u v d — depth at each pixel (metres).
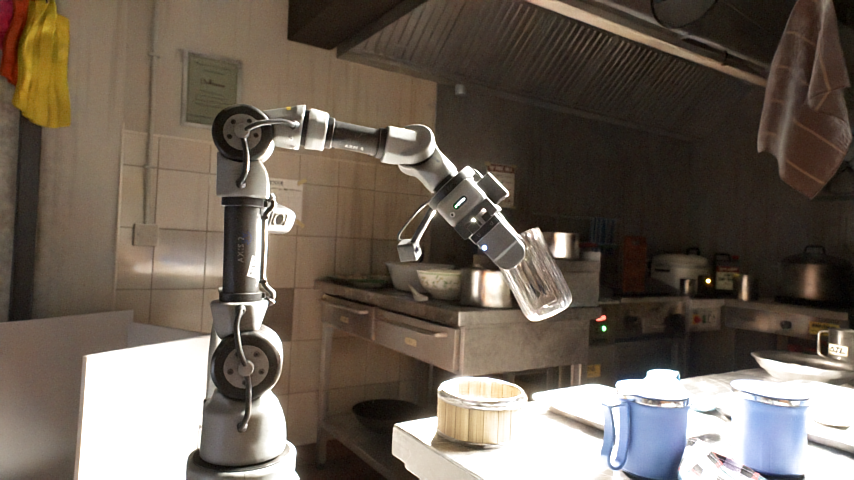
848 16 3.230
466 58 2.943
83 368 1.230
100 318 1.860
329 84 2.739
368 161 2.861
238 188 0.615
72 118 2.017
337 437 2.488
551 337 1.937
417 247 0.723
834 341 1.466
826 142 1.681
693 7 2.380
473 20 2.800
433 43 2.802
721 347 4.136
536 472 0.681
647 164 4.101
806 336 3.020
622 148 3.945
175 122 2.363
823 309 2.987
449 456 0.717
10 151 1.924
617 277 3.596
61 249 2.004
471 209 0.642
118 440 1.300
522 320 1.822
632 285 3.273
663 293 3.273
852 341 1.439
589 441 0.800
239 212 0.624
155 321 2.332
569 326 1.986
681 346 3.250
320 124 0.643
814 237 3.660
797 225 3.745
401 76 2.961
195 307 2.416
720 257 4.161
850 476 0.730
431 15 2.680
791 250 3.767
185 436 1.470
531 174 3.472
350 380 2.823
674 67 3.927
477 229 0.643
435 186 0.675
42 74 1.731
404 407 2.669
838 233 3.552
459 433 0.764
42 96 1.741
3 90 1.913
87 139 2.042
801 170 1.723
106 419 1.272
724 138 4.180
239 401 0.610
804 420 0.710
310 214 2.693
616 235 3.923
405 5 2.190
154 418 1.383
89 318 1.827
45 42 1.734
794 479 0.708
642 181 4.072
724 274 3.744
